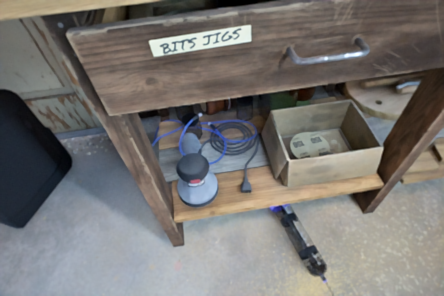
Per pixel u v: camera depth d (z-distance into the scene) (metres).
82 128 1.248
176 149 0.944
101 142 1.256
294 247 0.906
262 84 0.424
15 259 0.933
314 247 0.847
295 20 0.352
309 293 0.817
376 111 0.967
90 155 1.210
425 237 0.903
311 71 0.419
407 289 0.809
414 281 0.822
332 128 0.956
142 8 0.498
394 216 0.954
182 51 0.360
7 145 0.883
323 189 0.813
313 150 0.889
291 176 0.759
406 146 0.699
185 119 0.916
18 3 0.275
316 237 0.923
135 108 0.421
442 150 0.856
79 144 1.255
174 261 0.899
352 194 1.017
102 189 1.093
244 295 0.824
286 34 0.365
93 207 1.043
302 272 0.856
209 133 0.983
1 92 0.840
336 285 0.827
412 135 0.673
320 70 0.420
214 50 0.366
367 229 0.930
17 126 0.904
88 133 1.272
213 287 0.843
